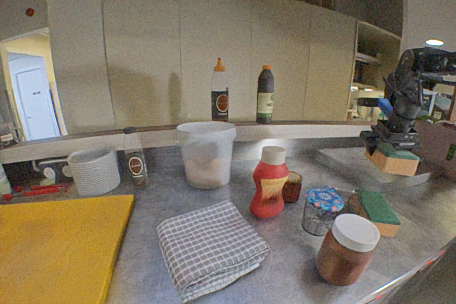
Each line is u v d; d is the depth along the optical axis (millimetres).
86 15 1073
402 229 366
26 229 352
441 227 343
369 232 237
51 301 212
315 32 1452
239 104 1626
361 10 1899
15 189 543
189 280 232
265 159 383
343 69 1654
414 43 2699
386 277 261
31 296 210
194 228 326
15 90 2794
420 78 224
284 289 273
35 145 590
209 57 1410
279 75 1577
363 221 261
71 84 1264
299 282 282
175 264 256
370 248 221
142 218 450
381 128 365
